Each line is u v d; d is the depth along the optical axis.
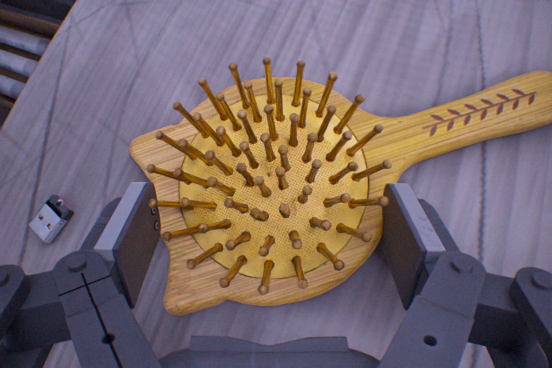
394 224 0.121
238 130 0.140
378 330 0.136
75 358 0.145
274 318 0.141
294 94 0.139
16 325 0.087
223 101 0.127
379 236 0.134
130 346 0.066
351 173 0.135
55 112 0.172
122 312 0.073
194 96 0.165
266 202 0.132
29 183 0.165
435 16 0.162
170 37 0.174
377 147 0.140
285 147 0.115
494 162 0.145
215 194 0.136
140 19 0.178
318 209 0.131
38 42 0.508
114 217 0.110
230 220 0.133
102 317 0.072
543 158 0.143
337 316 0.139
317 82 0.160
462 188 0.144
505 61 0.154
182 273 0.137
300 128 0.138
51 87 0.175
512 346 0.090
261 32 0.169
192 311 0.136
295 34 0.167
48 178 0.164
